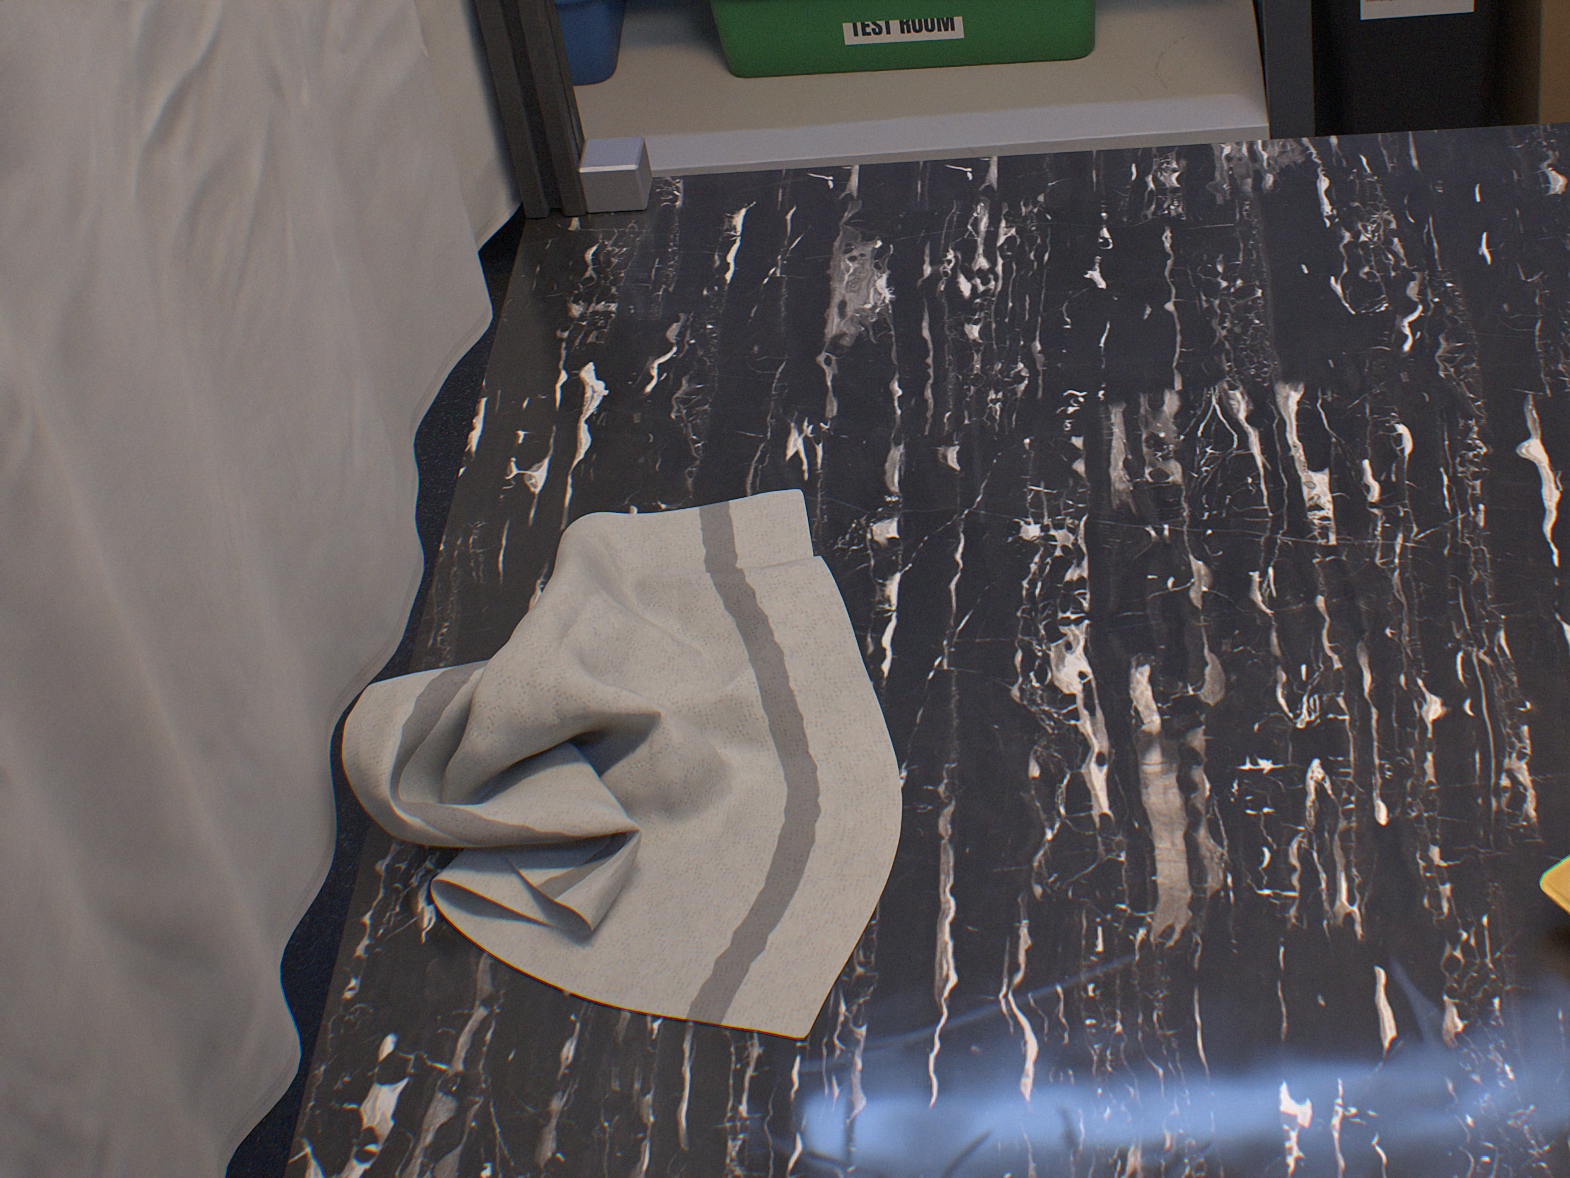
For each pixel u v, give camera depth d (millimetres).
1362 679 1040
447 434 2472
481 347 2570
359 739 1000
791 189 1338
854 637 1068
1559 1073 886
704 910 981
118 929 834
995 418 1186
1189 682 1049
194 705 914
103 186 848
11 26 781
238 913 898
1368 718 1024
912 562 1119
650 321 1266
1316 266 1247
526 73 1296
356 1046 946
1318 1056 903
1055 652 1070
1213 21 2573
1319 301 1226
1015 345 1224
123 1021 803
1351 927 946
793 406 1206
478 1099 923
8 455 754
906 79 2548
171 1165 819
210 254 954
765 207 1328
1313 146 1321
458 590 1133
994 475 1156
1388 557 1092
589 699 1005
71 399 829
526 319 1276
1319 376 1185
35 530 769
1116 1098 899
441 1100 924
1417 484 1124
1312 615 1071
